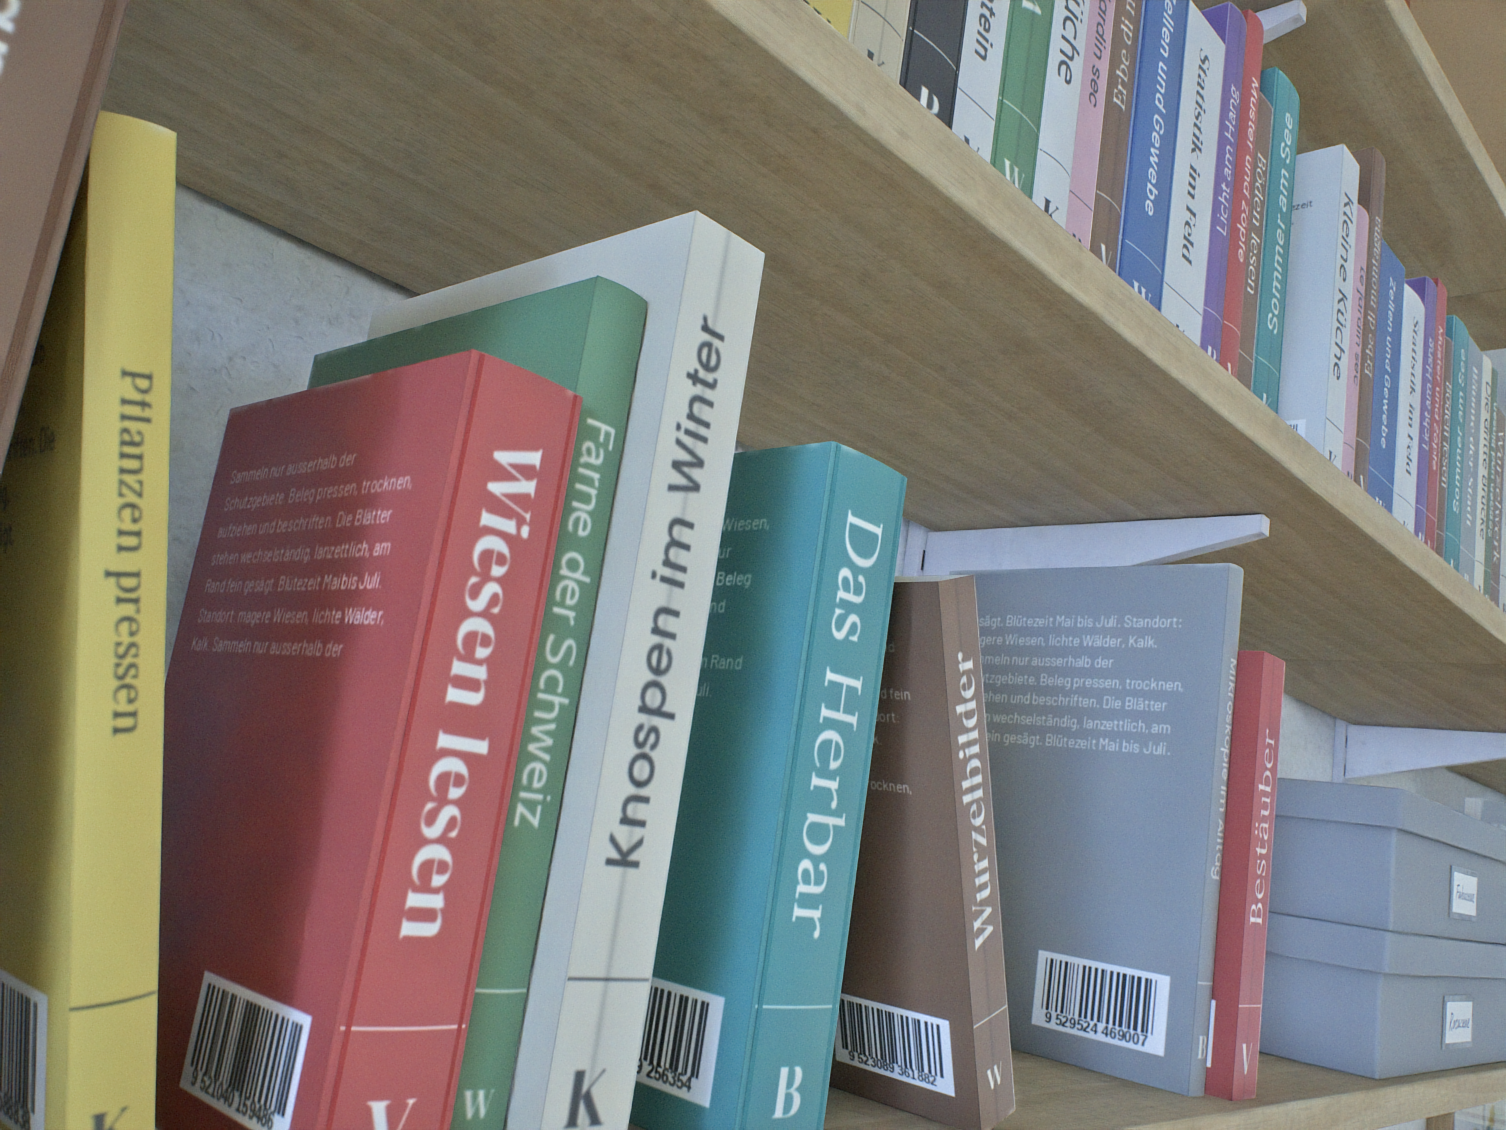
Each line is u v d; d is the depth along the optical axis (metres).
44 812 0.245
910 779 0.436
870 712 0.400
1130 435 0.607
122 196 0.242
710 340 0.343
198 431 0.504
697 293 0.340
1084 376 0.543
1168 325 0.524
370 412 0.320
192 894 0.322
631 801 0.319
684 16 0.337
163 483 0.248
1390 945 0.739
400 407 0.310
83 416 0.237
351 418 0.326
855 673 0.393
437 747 0.284
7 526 0.265
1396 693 1.201
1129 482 0.680
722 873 0.377
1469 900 0.875
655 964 0.387
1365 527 0.701
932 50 0.439
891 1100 0.457
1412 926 0.777
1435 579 0.797
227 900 0.309
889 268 0.468
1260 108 0.661
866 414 0.634
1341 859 0.772
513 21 0.351
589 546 0.324
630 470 0.333
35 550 0.253
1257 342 0.649
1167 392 0.547
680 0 0.331
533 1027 0.306
